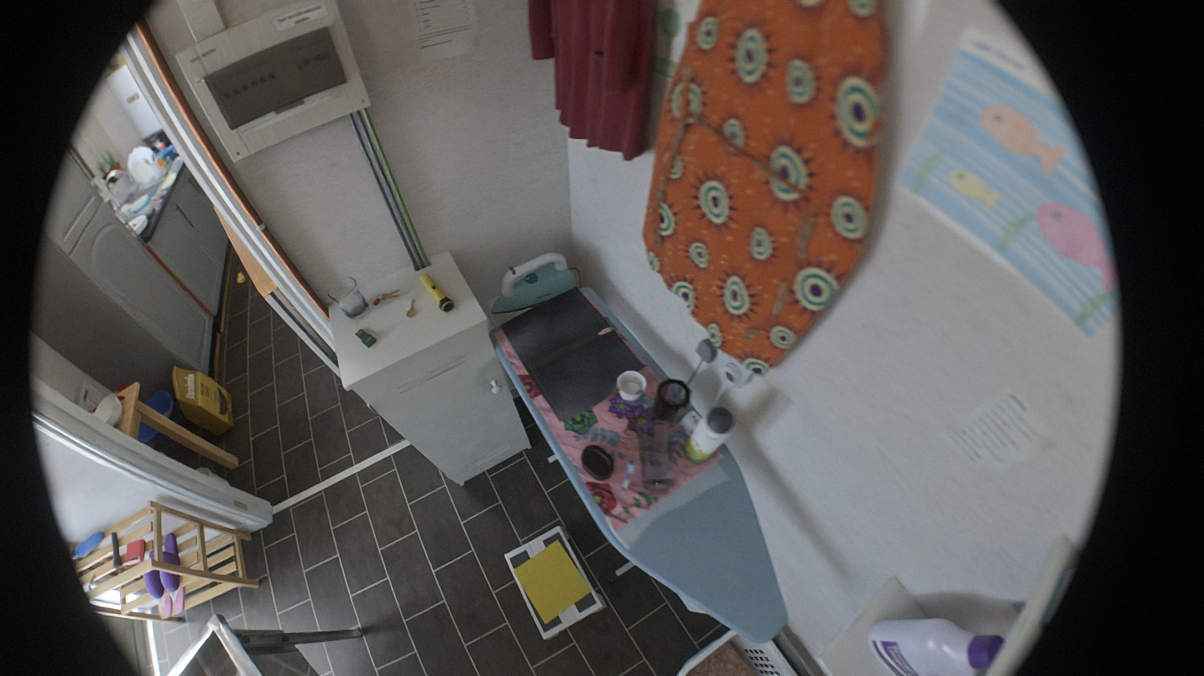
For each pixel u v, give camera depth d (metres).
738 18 0.372
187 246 2.069
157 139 2.492
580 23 0.594
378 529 1.577
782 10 0.321
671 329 1.037
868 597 0.710
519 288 1.128
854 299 0.509
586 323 1.106
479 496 1.667
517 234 1.217
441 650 1.293
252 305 2.458
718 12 0.392
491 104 0.865
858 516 0.667
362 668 1.231
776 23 0.337
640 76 0.585
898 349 0.472
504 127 0.928
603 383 0.986
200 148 0.560
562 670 1.253
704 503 0.803
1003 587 0.385
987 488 0.394
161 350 1.596
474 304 0.983
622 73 0.561
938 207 0.346
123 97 1.977
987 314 0.338
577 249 1.367
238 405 1.962
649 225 0.806
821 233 0.448
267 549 1.494
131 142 2.164
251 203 0.711
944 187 0.329
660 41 0.586
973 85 0.249
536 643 1.314
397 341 0.920
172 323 1.719
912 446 0.502
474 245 1.158
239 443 1.817
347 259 0.954
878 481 0.591
